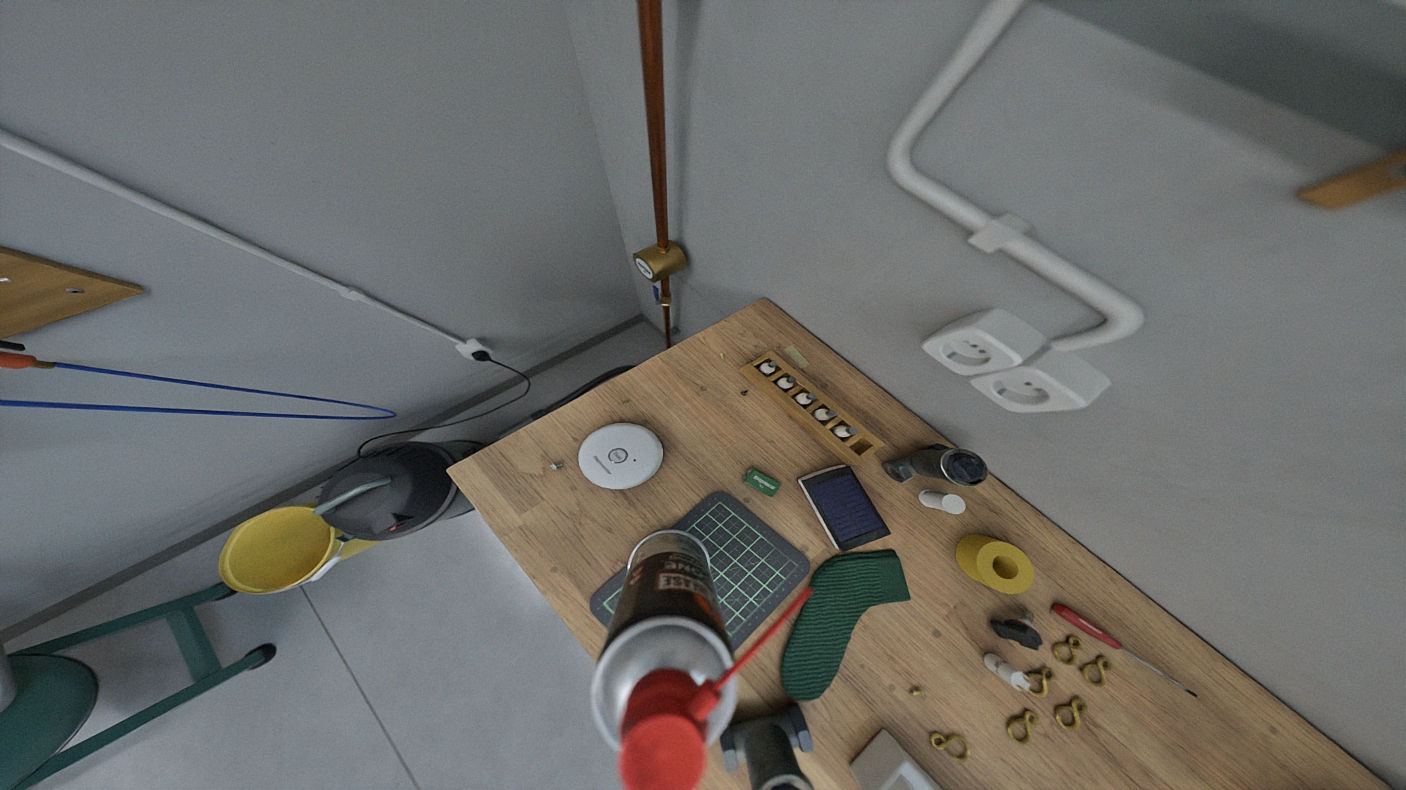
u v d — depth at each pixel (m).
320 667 0.949
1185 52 0.142
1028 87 0.180
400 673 0.955
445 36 0.359
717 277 0.623
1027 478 0.412
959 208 0.235
